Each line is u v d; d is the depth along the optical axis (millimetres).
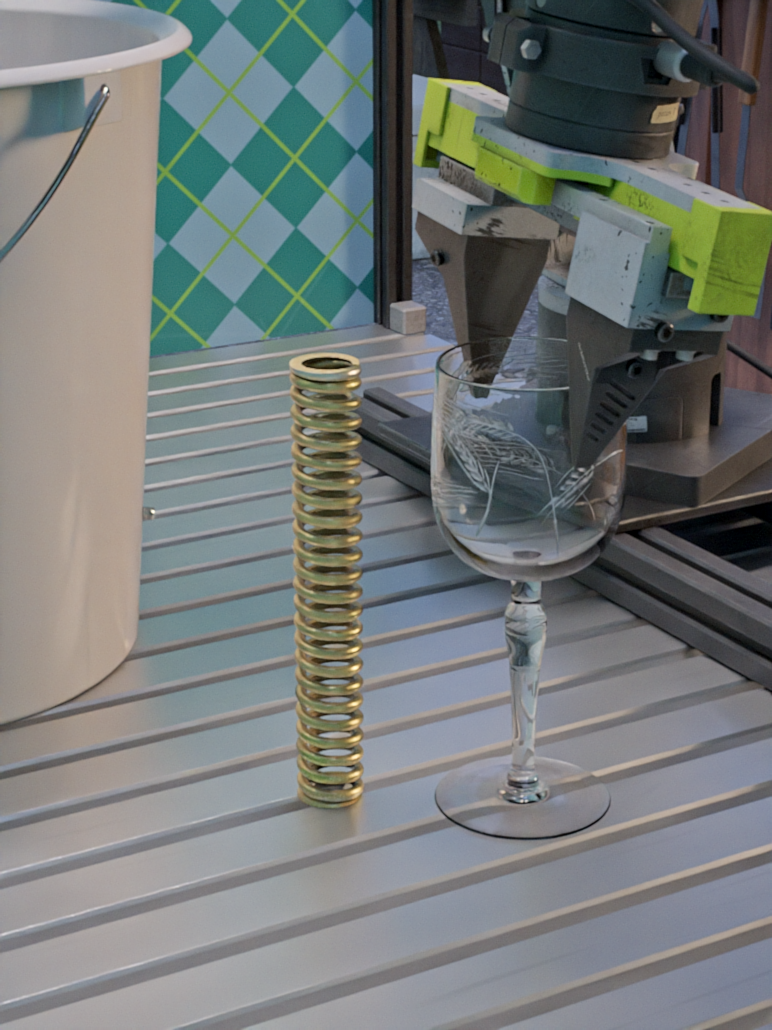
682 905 732
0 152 773
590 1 678
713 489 1012
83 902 734
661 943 709
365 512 1101
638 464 1012
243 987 684
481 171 717
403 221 1420
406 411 1164
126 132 825
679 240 660
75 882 747
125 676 910
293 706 890
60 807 802
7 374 807
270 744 849
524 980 688
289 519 1097
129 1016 669
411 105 1396
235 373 1340
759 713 875
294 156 1387
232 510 1104
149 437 1222
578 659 926
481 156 717
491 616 979
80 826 785
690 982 687
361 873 753
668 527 1079
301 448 762
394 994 680
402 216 1419
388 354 1381
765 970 693
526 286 773
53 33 958
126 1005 675
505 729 861
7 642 850
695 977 689
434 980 688
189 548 1053
